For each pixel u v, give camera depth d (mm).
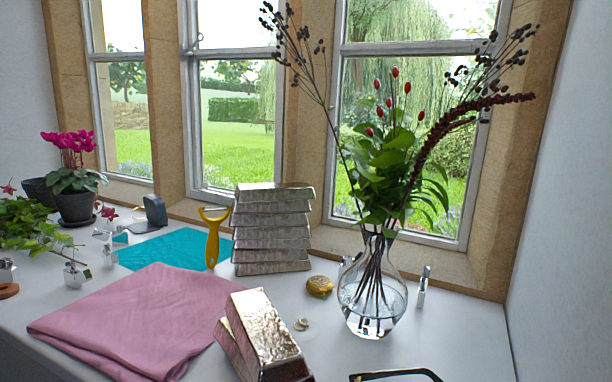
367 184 440
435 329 586
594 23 414
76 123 1240
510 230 644
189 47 943
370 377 427
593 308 291
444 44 695
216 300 621
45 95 1192
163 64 983
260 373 369
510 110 616
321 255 846
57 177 903
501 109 646
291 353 392
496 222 653
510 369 501
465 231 756
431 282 734
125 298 622
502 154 635
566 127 452
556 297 387
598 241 298
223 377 459
